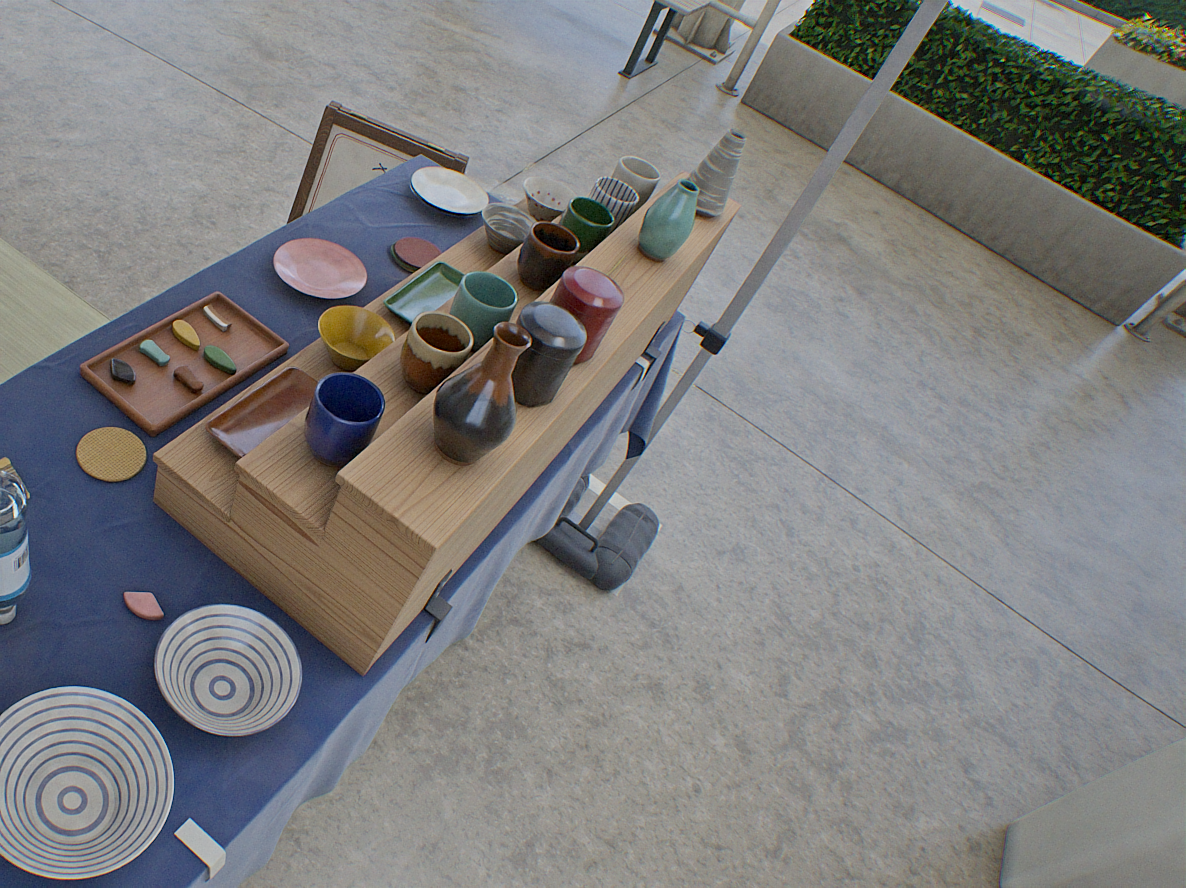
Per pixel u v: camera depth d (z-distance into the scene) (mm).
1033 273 3831
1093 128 3458
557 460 1270
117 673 932
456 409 814
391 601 879
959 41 3638
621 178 1393
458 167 2014
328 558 912
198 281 1384
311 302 1401
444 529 810
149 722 827
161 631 976
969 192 3861
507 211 1454
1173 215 3417
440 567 930
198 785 868
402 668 1058
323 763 1059
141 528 1061
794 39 4075
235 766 888
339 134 2091
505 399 804
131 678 932
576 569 2028
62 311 2309
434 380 1014
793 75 4151
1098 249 3601
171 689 883
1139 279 3547
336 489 931
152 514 1078
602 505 2041
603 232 1246
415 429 888
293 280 1406
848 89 4009
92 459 1109
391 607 884
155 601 986
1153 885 1420
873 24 3863
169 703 856
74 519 1051
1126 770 1539
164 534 1061
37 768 830
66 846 783
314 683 968
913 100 3908
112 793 834
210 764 885
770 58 4184
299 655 988
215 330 1306
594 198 1333
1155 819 1403
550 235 1232
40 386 1180
